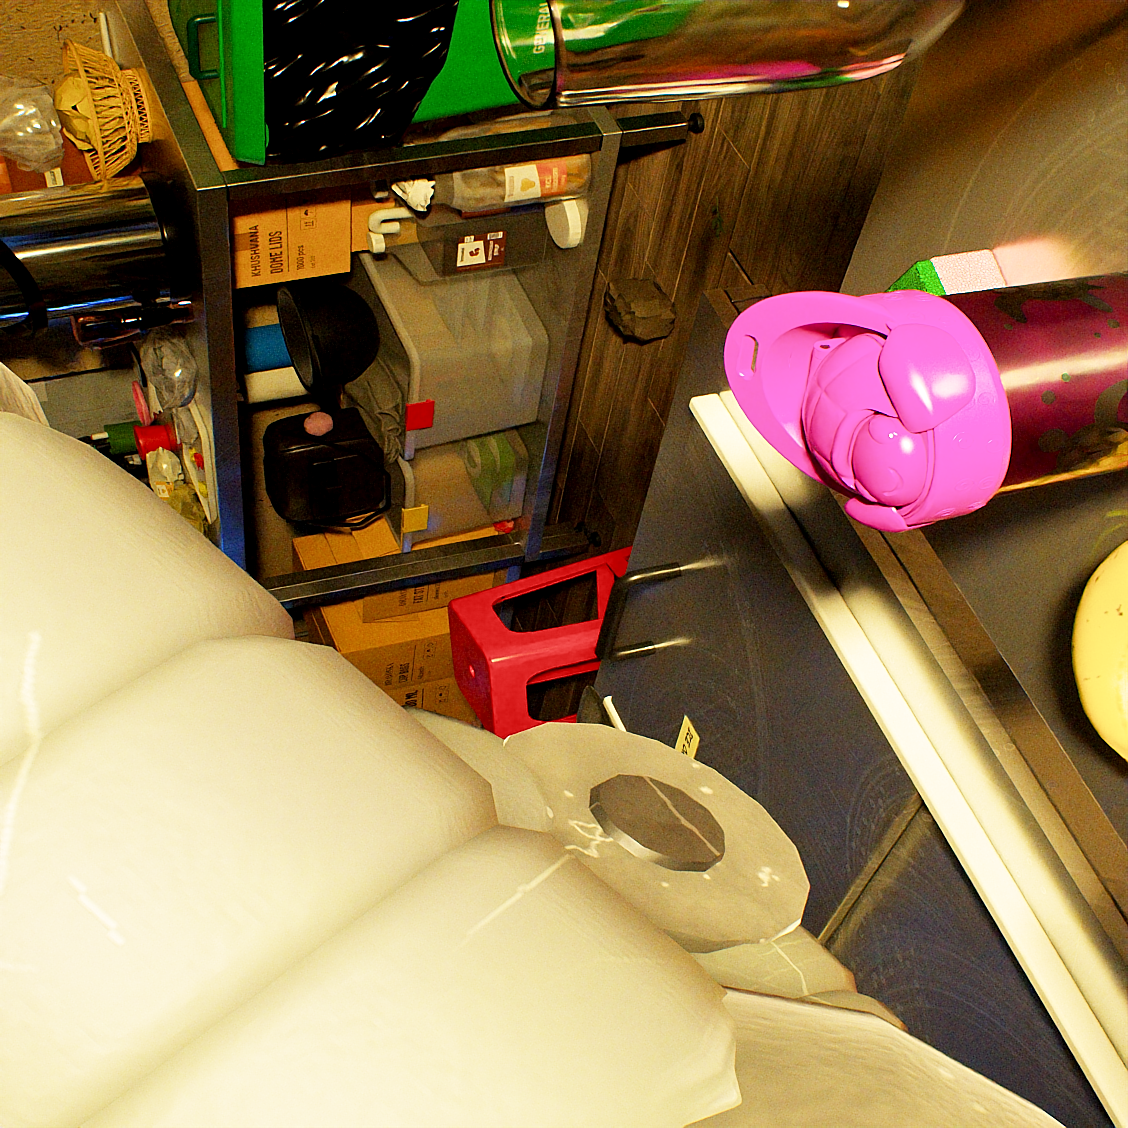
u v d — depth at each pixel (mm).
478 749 78
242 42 2718
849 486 597
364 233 3601
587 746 83
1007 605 823
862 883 1200
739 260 3213
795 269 3024
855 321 576
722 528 1240
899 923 1187
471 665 3777
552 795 78
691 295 3452
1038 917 1010
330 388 4396
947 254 789
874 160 2687
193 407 3633
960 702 1030
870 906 1224
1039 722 1023
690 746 1418
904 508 589
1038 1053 1052
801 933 79
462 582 4576
